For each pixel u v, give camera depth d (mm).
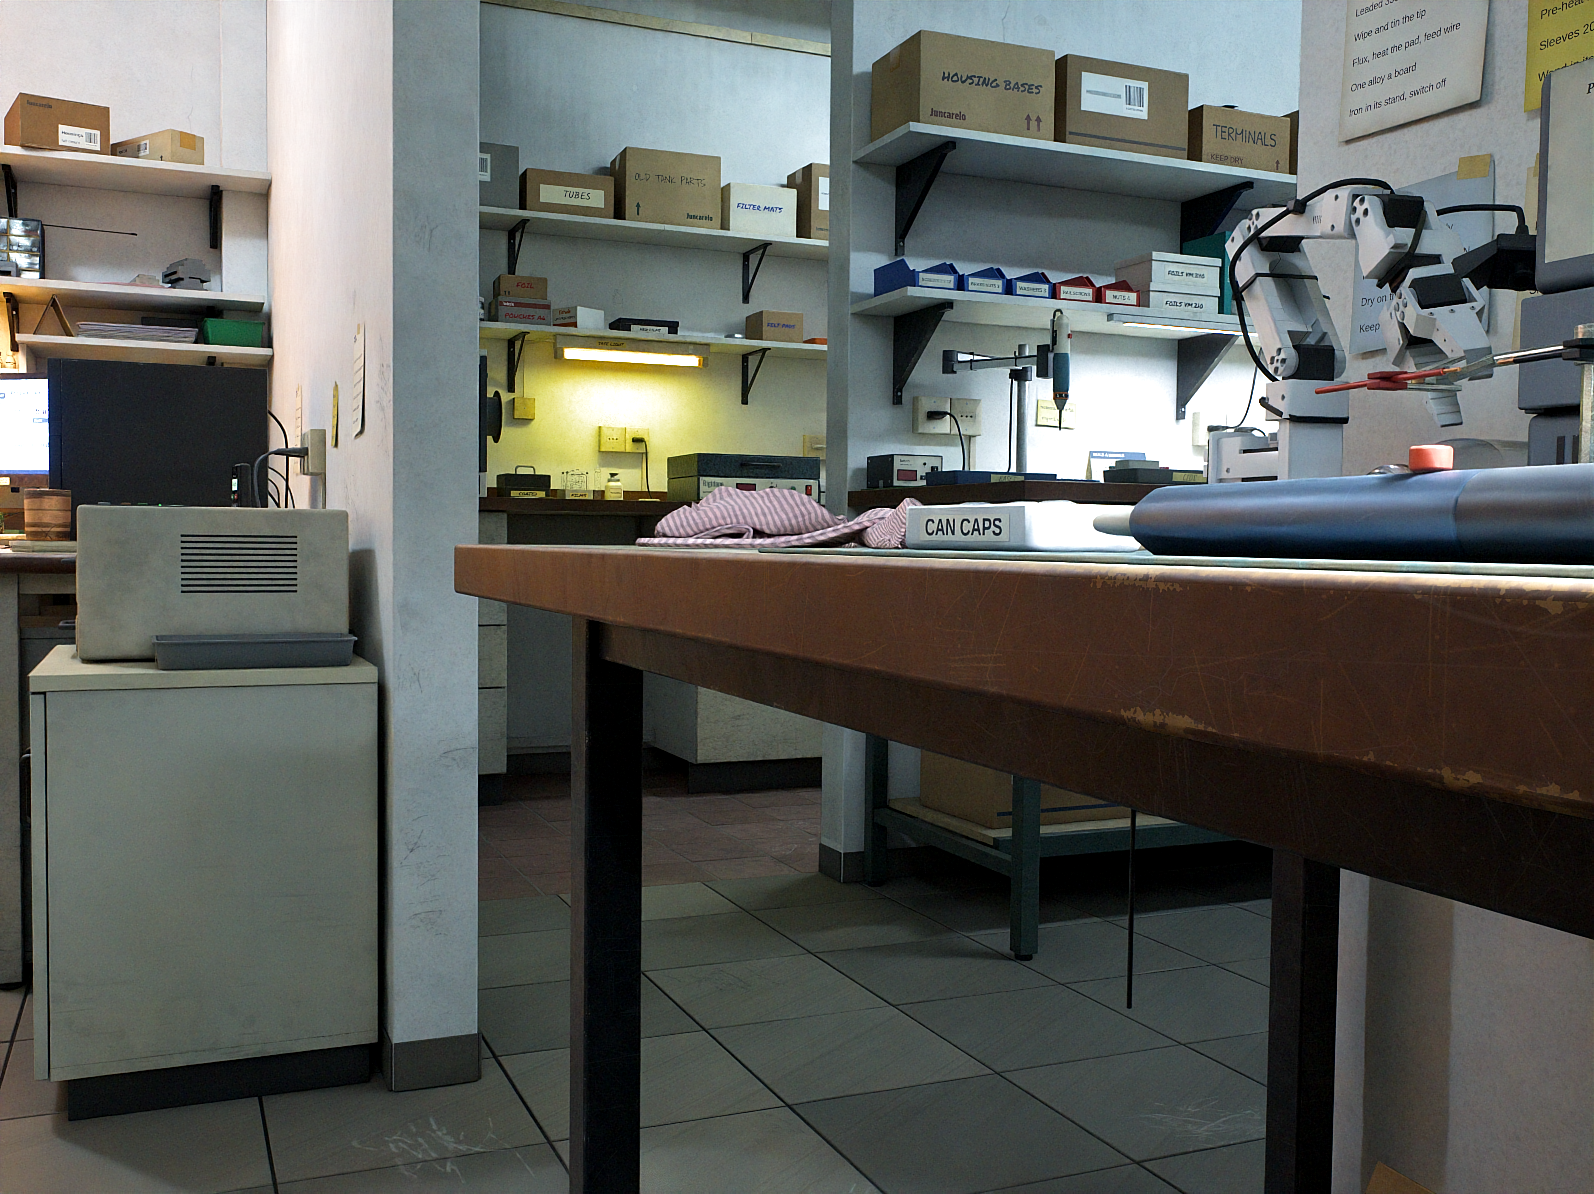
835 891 3289
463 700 2086
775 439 5170
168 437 2904
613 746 970
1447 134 1156
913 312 3269
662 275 4980
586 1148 975
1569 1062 1061
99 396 2852
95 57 4272
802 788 4655
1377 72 1219
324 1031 2069
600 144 4875
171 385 2902
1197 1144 1921
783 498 936
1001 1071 2180
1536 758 215
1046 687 334
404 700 2053
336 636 2190
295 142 3438
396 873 2059
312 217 3069
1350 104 1246
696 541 768
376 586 2192
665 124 4961
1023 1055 2248
